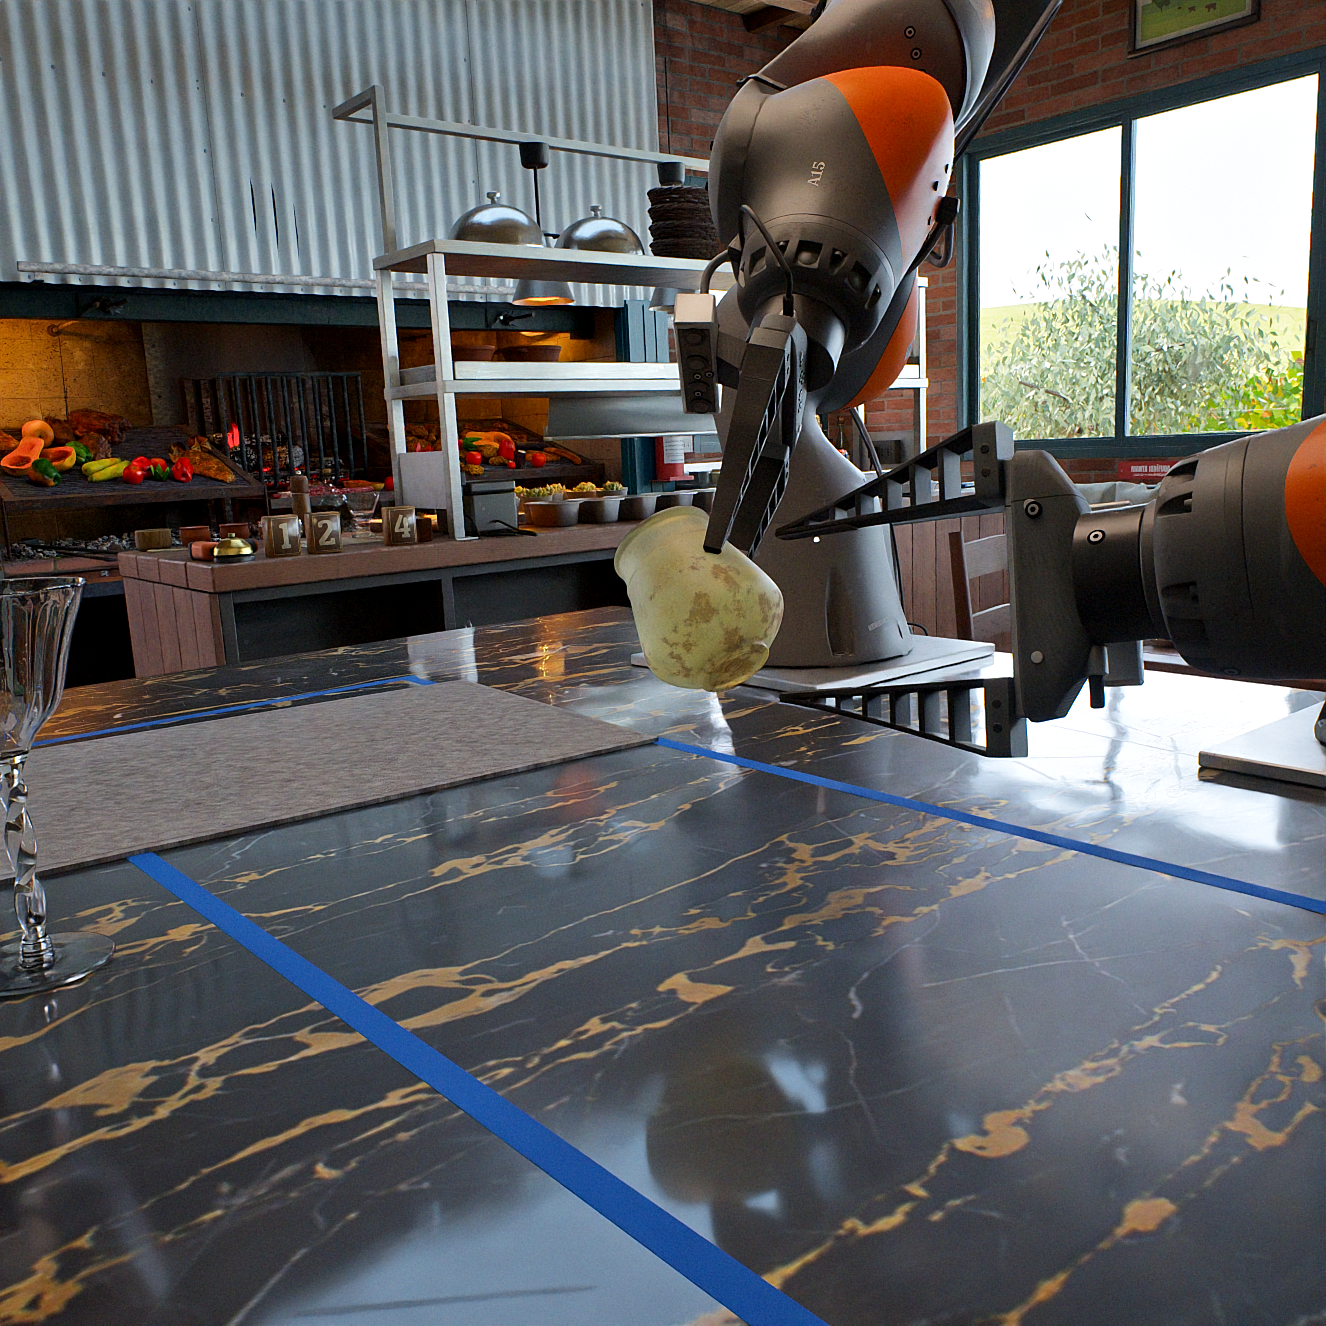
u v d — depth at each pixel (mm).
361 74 4714
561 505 3189
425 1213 420
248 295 4785
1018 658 555
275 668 1538
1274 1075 483
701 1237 400
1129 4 5129
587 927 664
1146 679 1234
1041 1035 523
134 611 3000
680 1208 416
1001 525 4310
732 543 750
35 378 5114
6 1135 482
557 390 3035
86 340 5225
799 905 681
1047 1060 502
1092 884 692
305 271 4656
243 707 1301
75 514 5273
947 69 880
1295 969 574
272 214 4555
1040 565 551
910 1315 361
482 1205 423
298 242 4633
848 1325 358
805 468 1306
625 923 667
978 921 647
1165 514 493
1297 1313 355
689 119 5857
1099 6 5257
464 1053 531
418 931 669
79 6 4058
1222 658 491
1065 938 621
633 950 631
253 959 641
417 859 788
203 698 1363
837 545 1320
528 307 5608
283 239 4586
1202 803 828
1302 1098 466
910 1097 479
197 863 800
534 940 649
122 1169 455
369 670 1493
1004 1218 403
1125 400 5453
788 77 861
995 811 832
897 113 772
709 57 5890
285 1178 444
